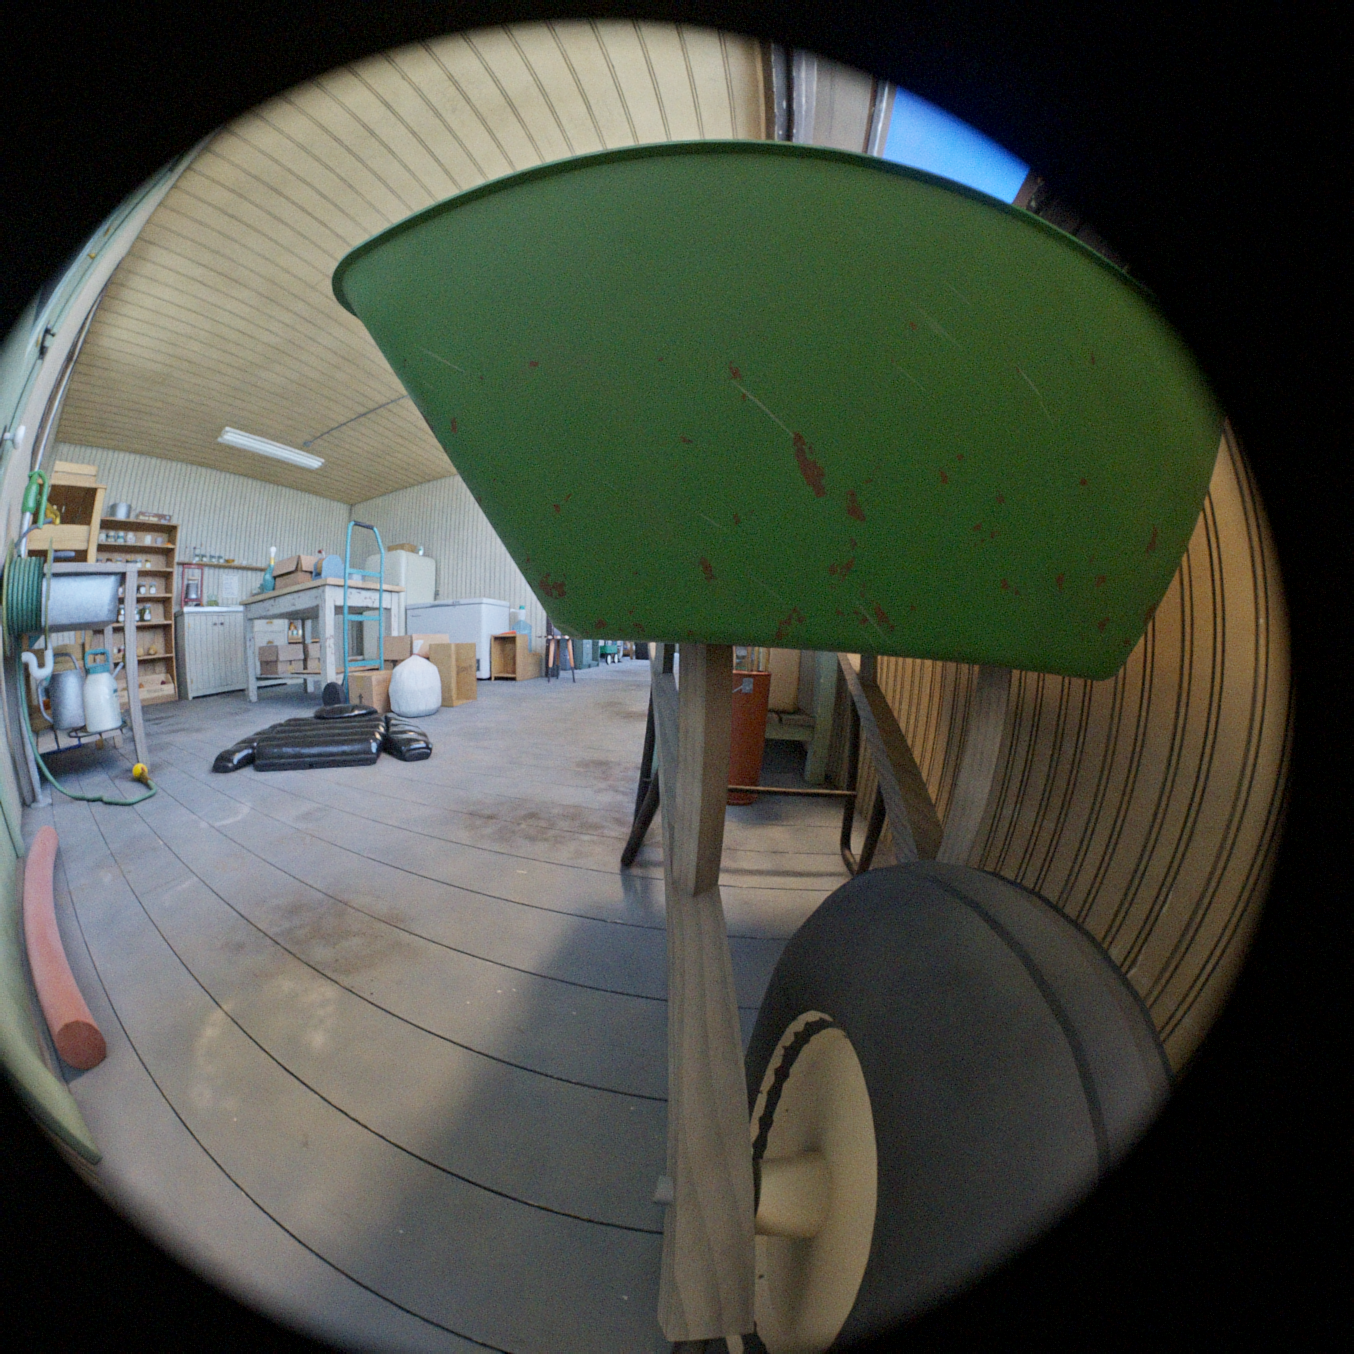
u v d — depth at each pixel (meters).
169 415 1.550
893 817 0.315
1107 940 0.124
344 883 0.572
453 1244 0.099
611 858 0.729
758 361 0.101
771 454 0.120
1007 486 0.091
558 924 0.533
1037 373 0.056
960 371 0.074
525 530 0.163
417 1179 0.151
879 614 0.142
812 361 0.095
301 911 0.475
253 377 1.656
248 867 0.550
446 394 0.131
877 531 0.124
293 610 2.235
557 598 0.180
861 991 0.089
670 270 0.086
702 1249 0.055
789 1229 0.056
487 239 0.084
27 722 0.388
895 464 0.106
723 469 0.129
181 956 0.296
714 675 0.221
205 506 2.776
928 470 0.102
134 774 0.775
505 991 0.397
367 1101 0.216
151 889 0.390
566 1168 0.184
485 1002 0.376
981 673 0.180
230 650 3.065
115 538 1.778
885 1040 0.065
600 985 0.415
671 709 0.504
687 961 0.197
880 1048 0.065
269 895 0.491
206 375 1.374
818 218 0.055
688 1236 0.061
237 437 2.107
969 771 0.188
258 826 0.708
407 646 2.369
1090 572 0.088
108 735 0.759
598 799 1.022
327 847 0.679
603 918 0.550
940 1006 0.055
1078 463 0.067
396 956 0.429
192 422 1.807
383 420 2.862
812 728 1.101
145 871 0.426
